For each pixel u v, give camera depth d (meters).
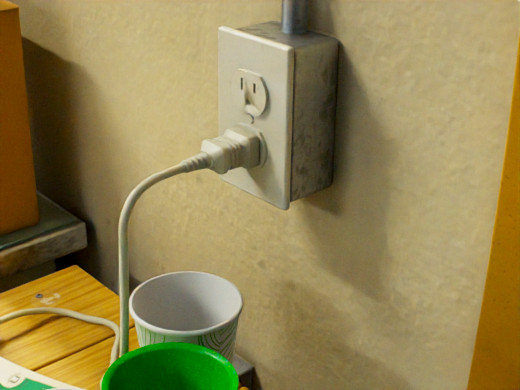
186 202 0.765
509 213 0.484
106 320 0.758
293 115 0.562
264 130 0.575
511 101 0.462
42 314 0.774
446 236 0.551
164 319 0.641
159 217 0.807
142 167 0.803
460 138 0.519
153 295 0.628
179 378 0.568
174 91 0.729
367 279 0.619
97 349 0.728
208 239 0.756
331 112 0.586
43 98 0.916
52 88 0.893
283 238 0.677
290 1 0.565
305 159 0.584
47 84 0.899
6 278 0.877
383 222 0.590
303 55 0.548
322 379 0.694
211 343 0.579
